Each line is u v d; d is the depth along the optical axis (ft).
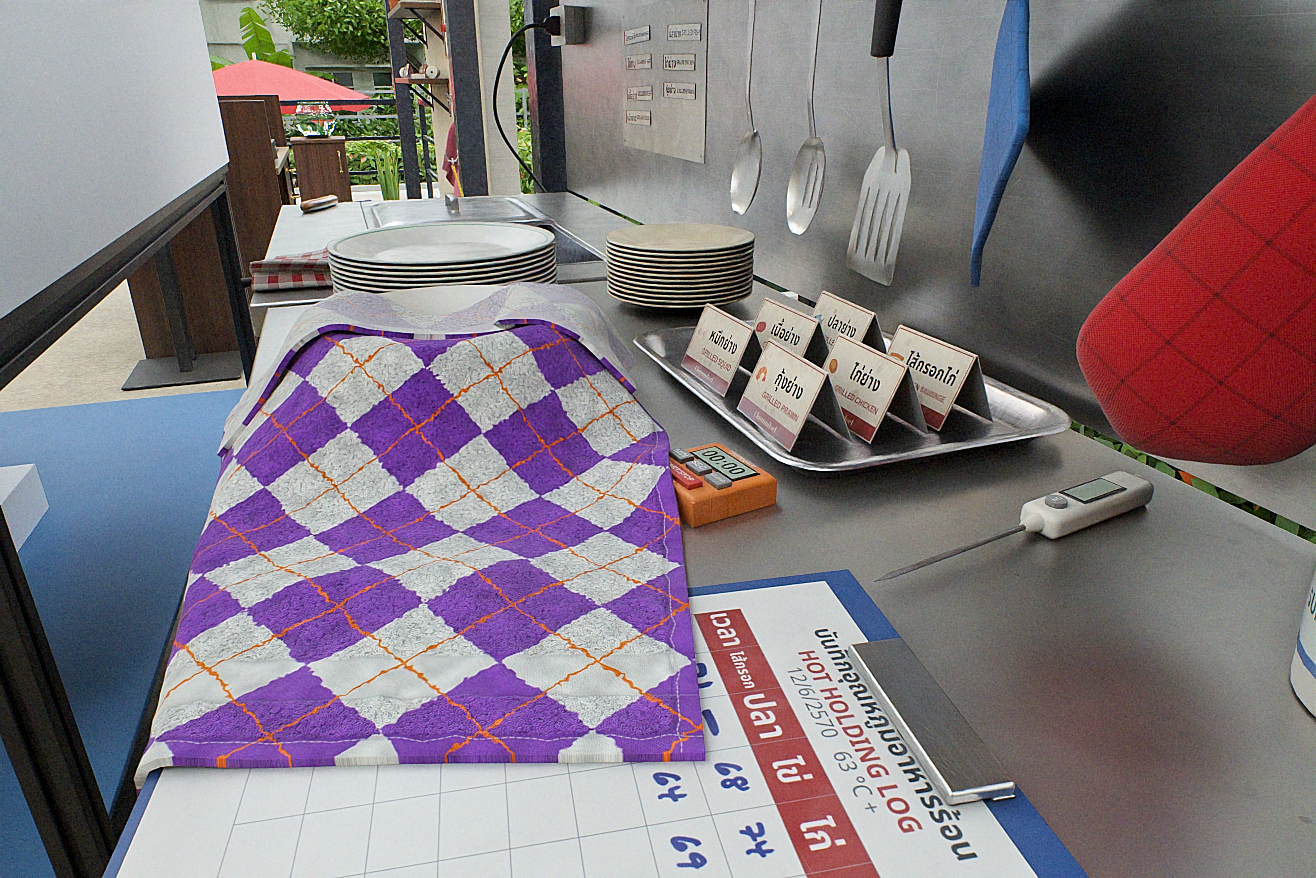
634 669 1.213
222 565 1.492
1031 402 2.105
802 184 2.785
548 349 1.912
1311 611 1.165
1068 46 1.973
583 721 1.116
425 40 16.373
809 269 3.227
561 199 6.065
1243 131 1.621
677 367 2.553
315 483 1.708
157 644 4.655
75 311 3.518
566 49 5.989
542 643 1.270
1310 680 1.161
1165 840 0.974
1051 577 1.484
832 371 2.193
